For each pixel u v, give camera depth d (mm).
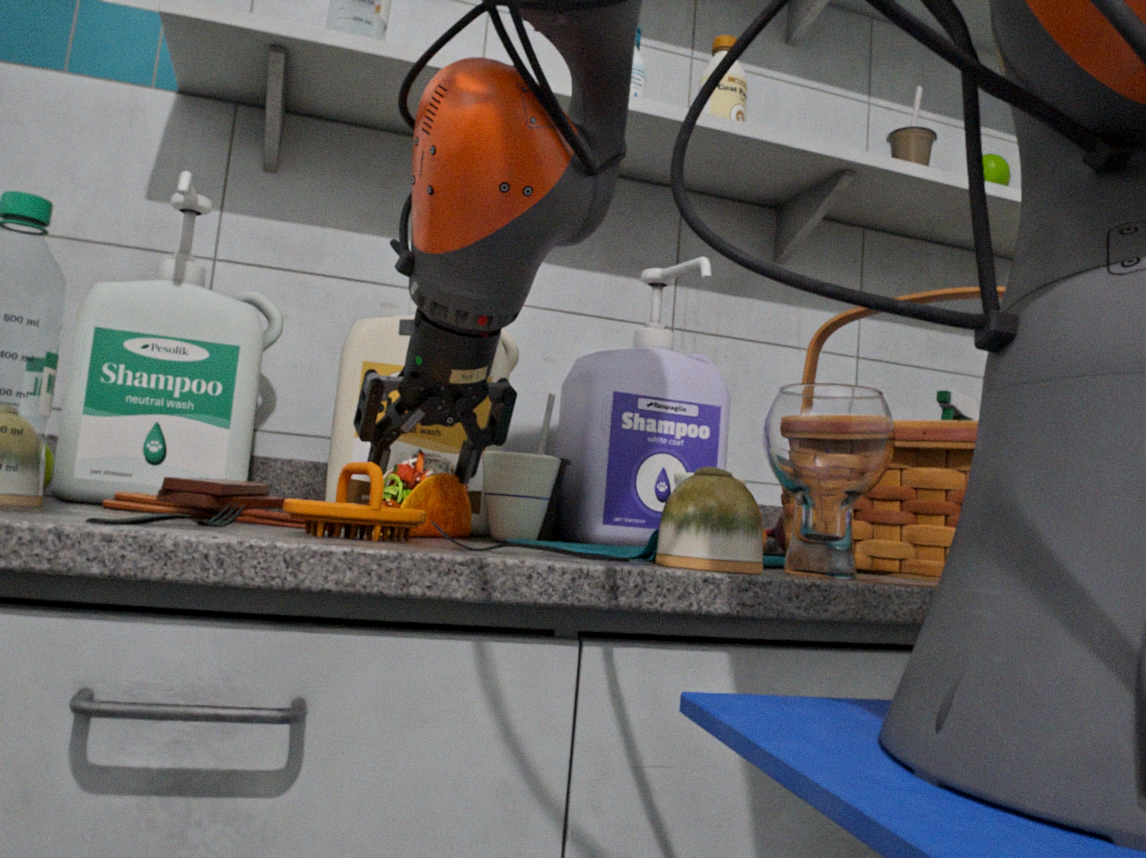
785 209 1306
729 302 1297
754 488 1288
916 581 793
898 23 371
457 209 681
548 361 1212
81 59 1065
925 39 372
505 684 622
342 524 707
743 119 1197
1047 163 437
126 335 900
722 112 1181
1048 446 346
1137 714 292
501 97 649
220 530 634
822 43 1378
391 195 1166
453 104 657
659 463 1048
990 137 1462
